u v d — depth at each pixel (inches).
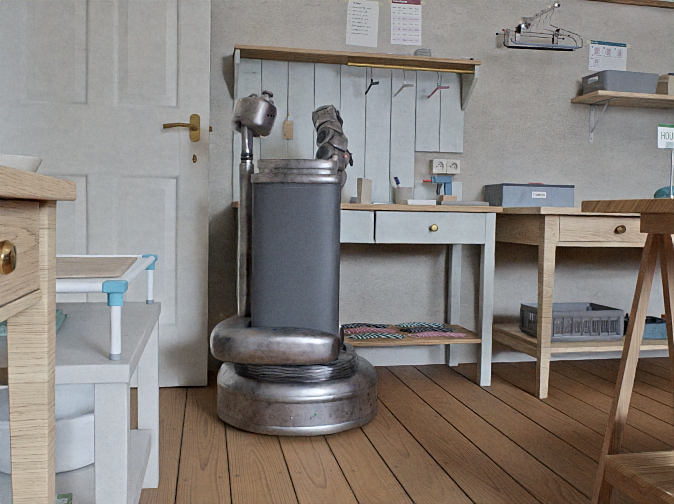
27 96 98.73
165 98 101.87
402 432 85.22
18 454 34.17
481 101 124.19
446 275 124.73
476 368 121.66
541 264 101.52
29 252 31.36
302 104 116.96
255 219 81.55
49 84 98.92
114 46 100.03
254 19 115.11
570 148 128.33
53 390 35.64
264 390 80.72
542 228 101.16
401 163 121.14
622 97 120.78
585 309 118.66
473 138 124.28
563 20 126.58
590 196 129.75
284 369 80.01
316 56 112.36
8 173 23.98
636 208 50.44
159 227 102.70
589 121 128.82
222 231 116.07
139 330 51.41
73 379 39.55
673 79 122.40
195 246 103.56
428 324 120.56
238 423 82.61
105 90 100.11
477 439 82.98
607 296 131.72
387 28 119.86
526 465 74.49
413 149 121.44
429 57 113.99
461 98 122.72
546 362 102.01
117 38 100.37
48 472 34.68
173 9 101.43
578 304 118.33
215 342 80.02
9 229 28.12
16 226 29.16
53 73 98.92
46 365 34.19
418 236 105.67
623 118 130.25
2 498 49.42
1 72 97.54
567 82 127.45
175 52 101.90
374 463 74.42
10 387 33.88
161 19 101.03
